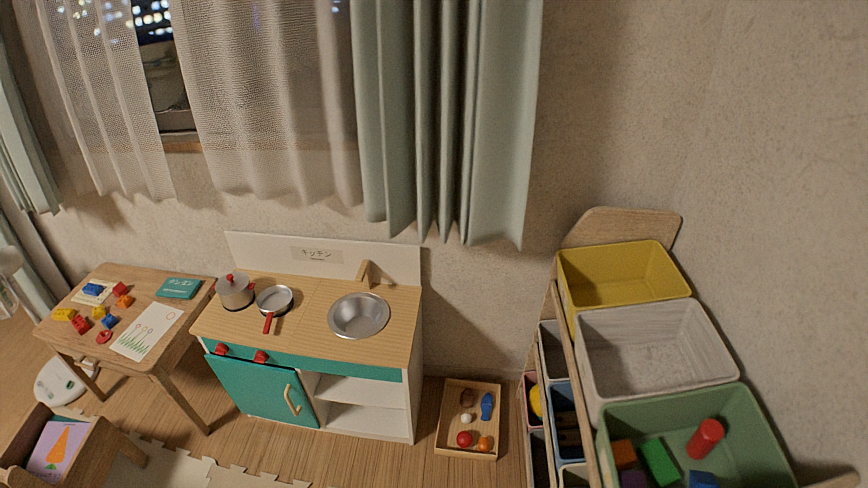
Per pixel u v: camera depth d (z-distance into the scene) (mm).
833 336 358
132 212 1019
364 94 643
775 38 472
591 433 573
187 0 633
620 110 742
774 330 476
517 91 606
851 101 338
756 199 547
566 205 882
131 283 1056
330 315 918
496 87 579
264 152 810
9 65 643
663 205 856
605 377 659
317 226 979
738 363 552
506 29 536
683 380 607
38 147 780
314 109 763
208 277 1109
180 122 904
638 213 776
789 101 458
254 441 1035
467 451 1046
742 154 585
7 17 614
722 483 431
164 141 870
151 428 1010
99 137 835
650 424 520
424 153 652
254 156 802
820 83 390
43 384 1015
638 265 838
